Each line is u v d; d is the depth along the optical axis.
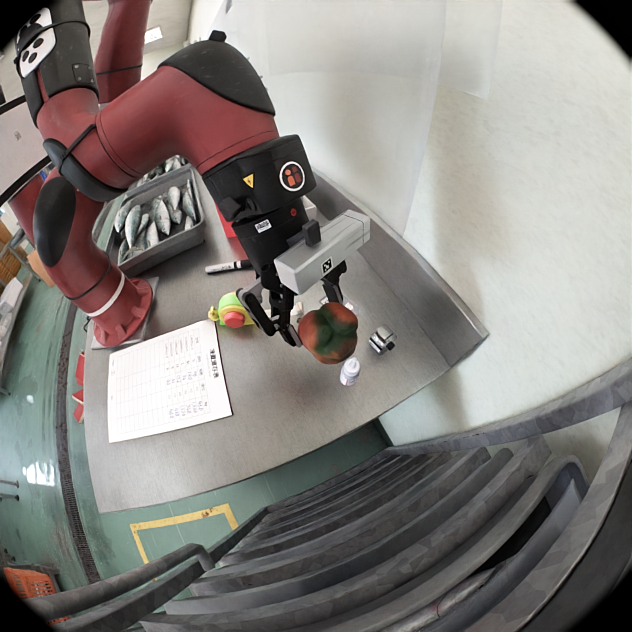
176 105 0.114
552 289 0.185
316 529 0.377
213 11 0.599
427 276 0.375
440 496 0.289
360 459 1.018
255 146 0.139
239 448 0.339
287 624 0.106
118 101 0.095
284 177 0.154
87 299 0.343
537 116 0.110
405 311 0.472
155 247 0.524
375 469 0.803
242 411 0.374
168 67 0.094
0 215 2.142
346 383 0.381
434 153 0.265
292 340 0.289
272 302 0.273
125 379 0.397
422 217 0.355
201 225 0.561
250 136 0.147
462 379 0.404
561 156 0.111
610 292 0.110
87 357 0.429
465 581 0.095
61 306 1.670
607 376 0.104
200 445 0.339
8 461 0.671
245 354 0.433
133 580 0.088
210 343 0.442
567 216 0.136
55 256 0.231
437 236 0.342
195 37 1.402
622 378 0.080
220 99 0.122
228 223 0.587
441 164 0.265
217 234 0.641
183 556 0.178
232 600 0.154
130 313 0.454
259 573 0.229
